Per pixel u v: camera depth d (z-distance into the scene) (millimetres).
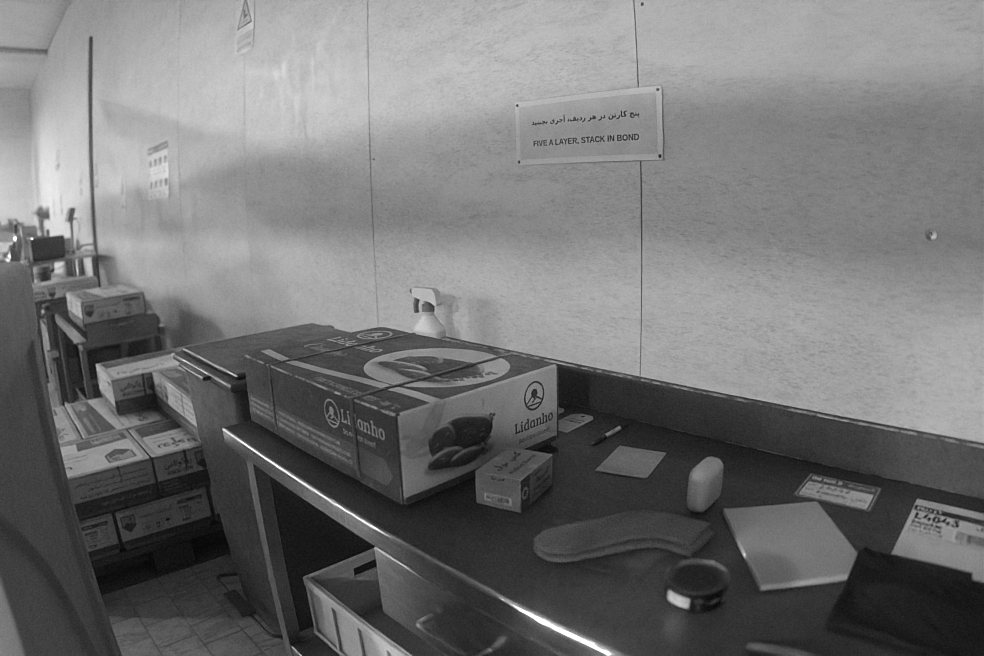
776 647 641
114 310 3280
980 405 924
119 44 4370
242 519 1797
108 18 4645
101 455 2138
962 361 941
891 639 623
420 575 997
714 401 1300
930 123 917
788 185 1137
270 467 1277
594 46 1389
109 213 5001
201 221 3235
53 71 7404
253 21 2541
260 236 2713
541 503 1081
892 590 694
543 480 1115
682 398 1355
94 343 3020
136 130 4084
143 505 2130
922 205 956
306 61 2258
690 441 1315
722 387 1310
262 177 2627
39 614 685
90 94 5296
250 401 1467
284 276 2597
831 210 1084
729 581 809
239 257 2913
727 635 695
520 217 1637
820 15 1015
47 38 7284
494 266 1730
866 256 1050
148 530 2147
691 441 1315
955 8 848
